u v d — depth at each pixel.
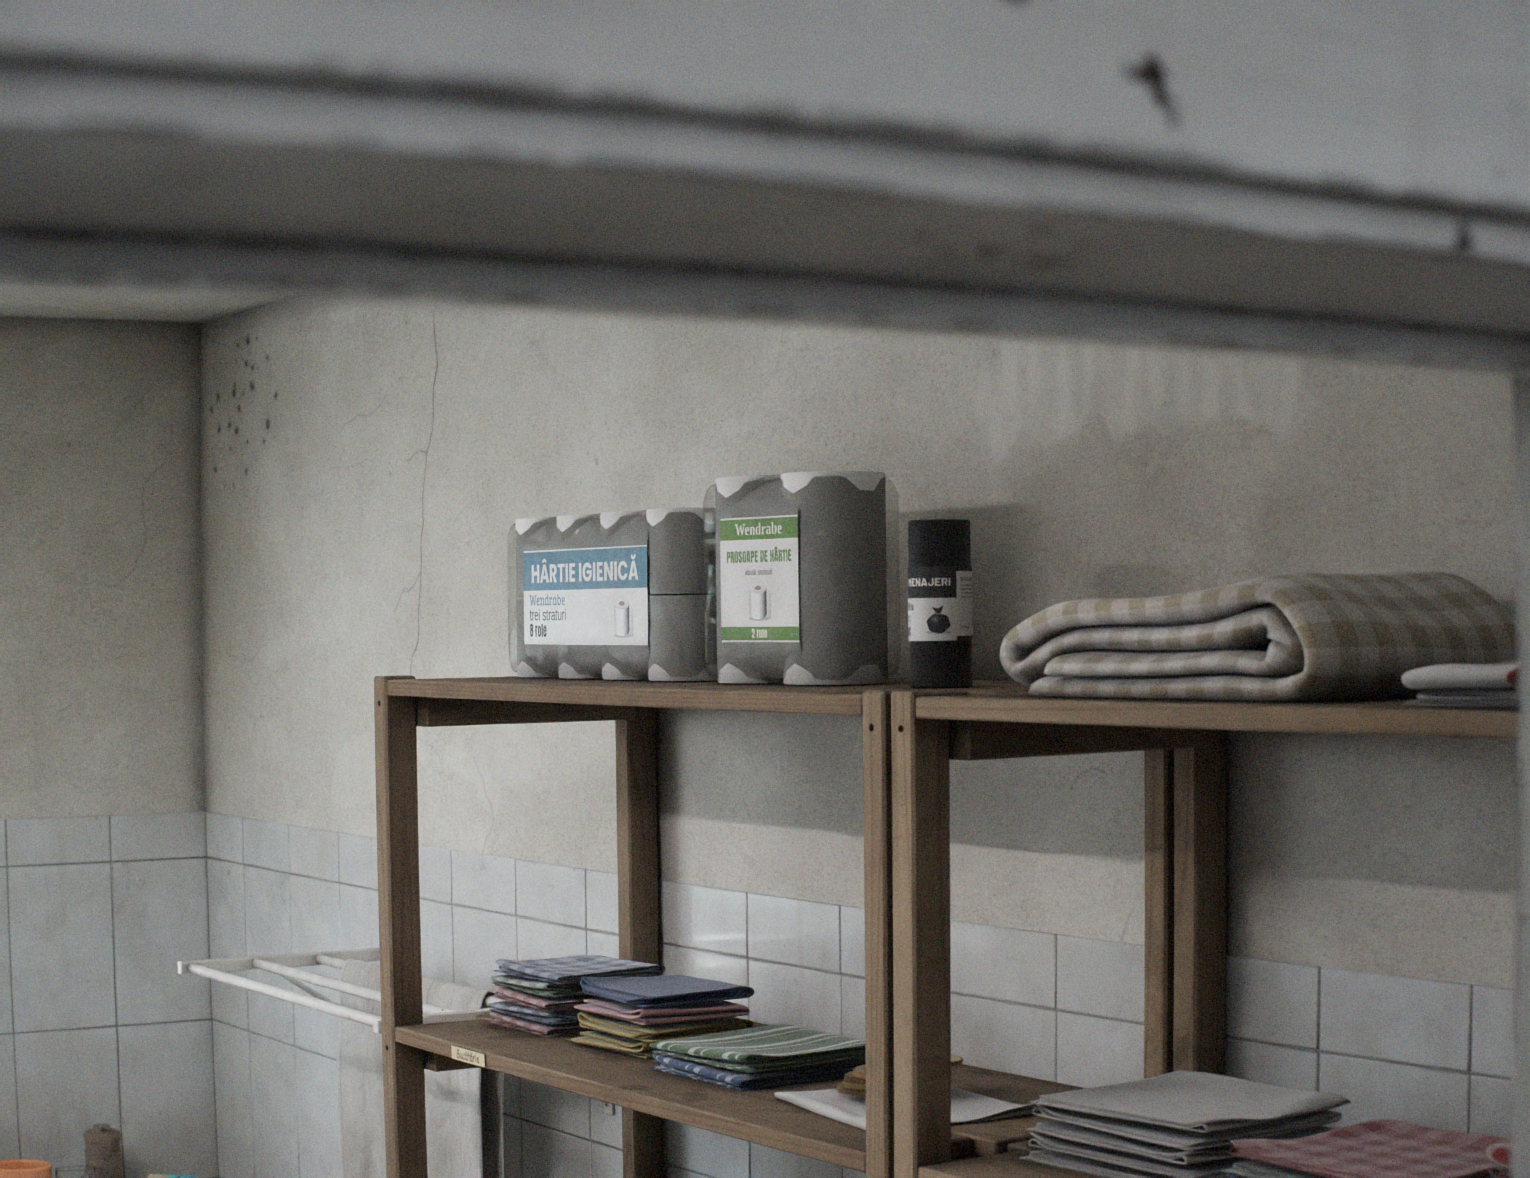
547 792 3.901
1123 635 2.360
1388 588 2.298
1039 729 2.564
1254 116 0.665
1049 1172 2.468
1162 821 2.749
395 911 3.427
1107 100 0.638
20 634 4.781
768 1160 3.439
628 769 3.620
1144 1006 2.771
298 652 4.616
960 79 0.614
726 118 0.588
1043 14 0.628
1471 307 0.853
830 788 3.321
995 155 0.634
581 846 3.822
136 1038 4.891
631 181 0.598
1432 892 2.503
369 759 4.388
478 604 4.070
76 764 4.837
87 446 4.856
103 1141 4.702
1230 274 0.772
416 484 4.238
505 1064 3.176
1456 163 0.707
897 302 0.787
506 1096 4.018
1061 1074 2.959
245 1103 4.853
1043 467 2.981
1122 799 2.876
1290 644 2.206
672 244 0.703
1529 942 1.027
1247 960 2.714
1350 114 0.685
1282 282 0.791
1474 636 2.277
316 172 0.575
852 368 3.276
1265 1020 2.691
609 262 0.734
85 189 0.586
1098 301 0.829
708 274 0.751
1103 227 0.676
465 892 4.116
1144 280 0.787
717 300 0.753
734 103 0.580
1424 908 2.511
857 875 3.276
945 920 2.532
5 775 4.761
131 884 4.893
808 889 3.361
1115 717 2.280
